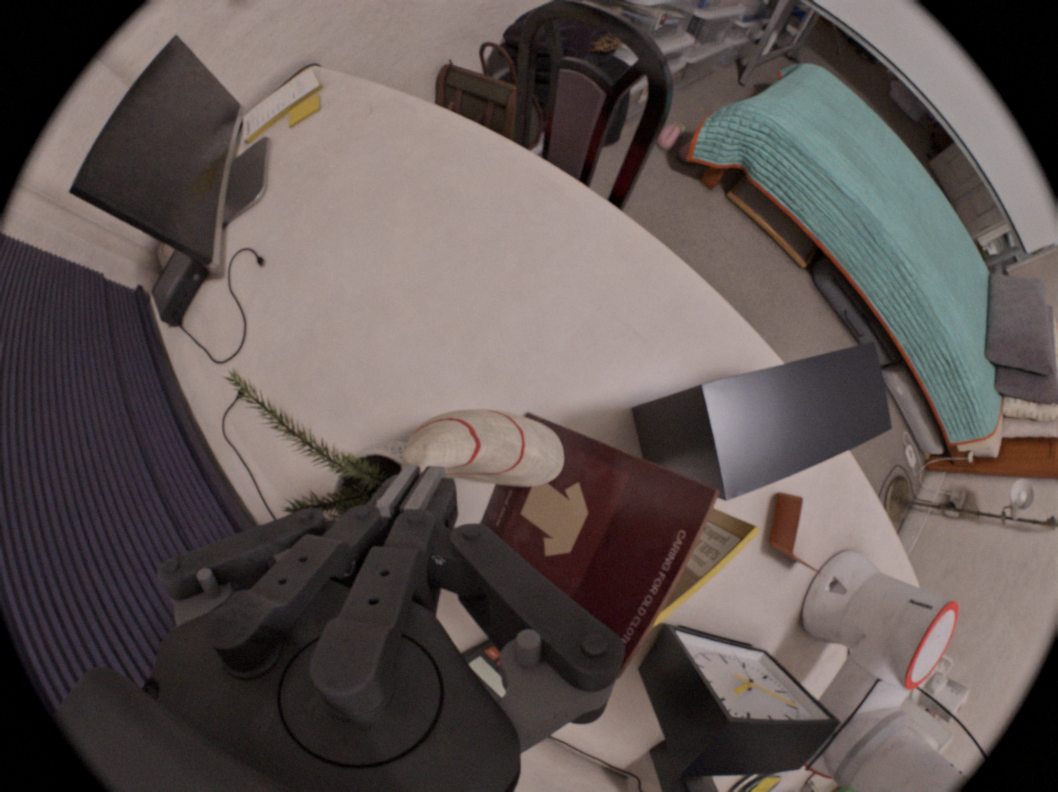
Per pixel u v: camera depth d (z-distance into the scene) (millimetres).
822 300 1206
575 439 313
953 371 695
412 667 52
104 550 141
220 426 418
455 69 758
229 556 69
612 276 404
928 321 713
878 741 126
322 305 419
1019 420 475
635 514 238
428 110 433
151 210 222
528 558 310
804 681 359
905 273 701
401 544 87
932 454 1129
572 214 411
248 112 466
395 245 418
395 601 61
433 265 414
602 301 403
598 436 395
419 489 119
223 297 431
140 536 196
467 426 179
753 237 1233
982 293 595
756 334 394
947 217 620
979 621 382
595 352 400
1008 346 450
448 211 418
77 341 194
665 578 201
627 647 201
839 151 655
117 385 257
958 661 375
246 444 413
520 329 405
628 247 405
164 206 246
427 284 413
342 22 419
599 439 395
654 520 224
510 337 405
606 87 438
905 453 1137
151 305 446
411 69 722
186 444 353
